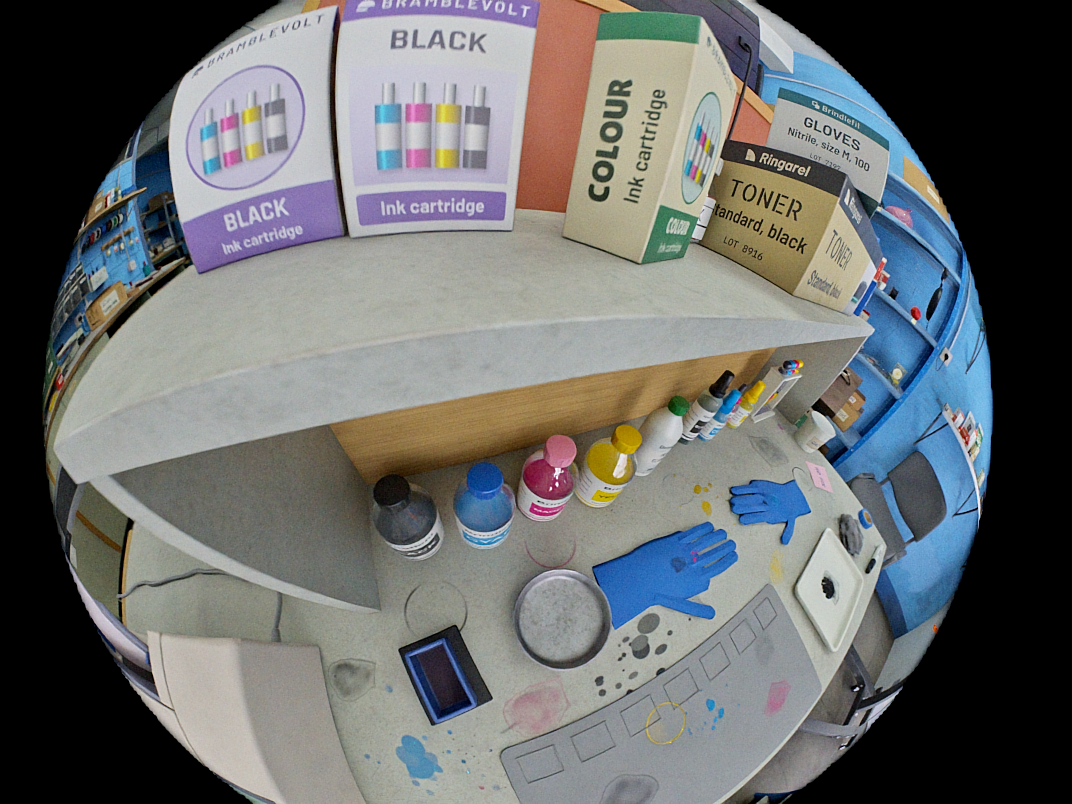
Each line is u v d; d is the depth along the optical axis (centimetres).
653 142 6.8
